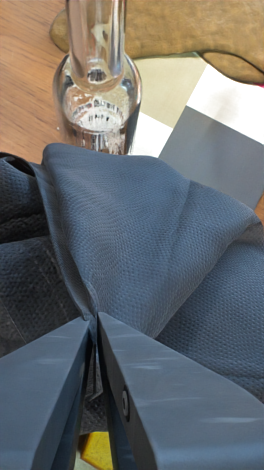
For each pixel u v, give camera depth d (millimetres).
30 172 207
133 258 182
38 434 75
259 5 468
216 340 192
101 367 136
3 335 189
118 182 221
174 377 96
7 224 193
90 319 135
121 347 113
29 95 449
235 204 220
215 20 462
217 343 191
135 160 243
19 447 71
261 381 184
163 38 460
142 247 188
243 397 87
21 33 461
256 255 231
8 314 192
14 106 446
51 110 447
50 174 204
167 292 176
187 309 195
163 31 460
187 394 89
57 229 180
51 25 462
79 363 116
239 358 189
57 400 87
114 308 161
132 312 163
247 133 453
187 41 459
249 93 462
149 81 458
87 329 129
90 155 248
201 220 204
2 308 192
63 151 238
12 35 460
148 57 463
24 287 179
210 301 199
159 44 460
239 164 447
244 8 465
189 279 184
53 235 174
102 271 162
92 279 153
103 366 131
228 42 458
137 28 461
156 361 104
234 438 74
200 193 224
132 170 233
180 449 71
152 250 188
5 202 191
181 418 80
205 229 201
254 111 458
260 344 194
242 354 190
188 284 184
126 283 172
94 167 230
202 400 86
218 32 459
